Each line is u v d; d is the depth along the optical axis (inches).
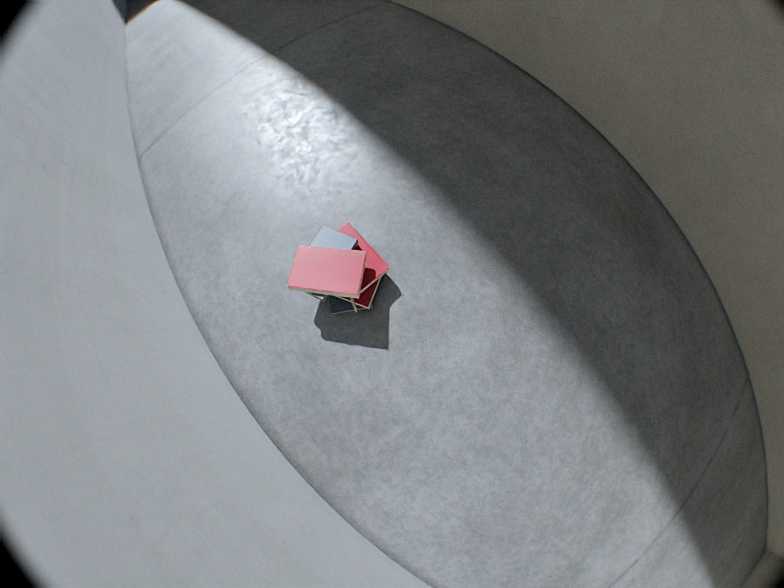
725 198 21.83
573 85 33.16
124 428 11.26
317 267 26.25
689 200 28.21
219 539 11.43
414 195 32.67
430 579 23.29
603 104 31.34
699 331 29.44
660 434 26.57
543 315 29.99
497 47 38.09
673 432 26.48
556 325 29.77
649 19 15.04
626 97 27.07
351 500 25.78
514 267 31.05
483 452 27.03
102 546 4.11
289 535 17.09
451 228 31.87
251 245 31.40
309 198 32.58
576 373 28.66
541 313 30.03
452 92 36.45
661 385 28.03
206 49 41.91
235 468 18.83
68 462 5.59
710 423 26.22
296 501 21.89
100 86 26.16
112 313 16.14
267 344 29.14
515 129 35.15
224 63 39.74
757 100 9.48
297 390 28.23
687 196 28.19
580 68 29.68
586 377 28.54
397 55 38.44
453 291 30.46
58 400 7.10
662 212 33.27
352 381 28.53
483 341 29.43
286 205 32.42
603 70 26.83
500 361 29.01
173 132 35.96
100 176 21.51
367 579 18.24
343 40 39.74
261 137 34.75
